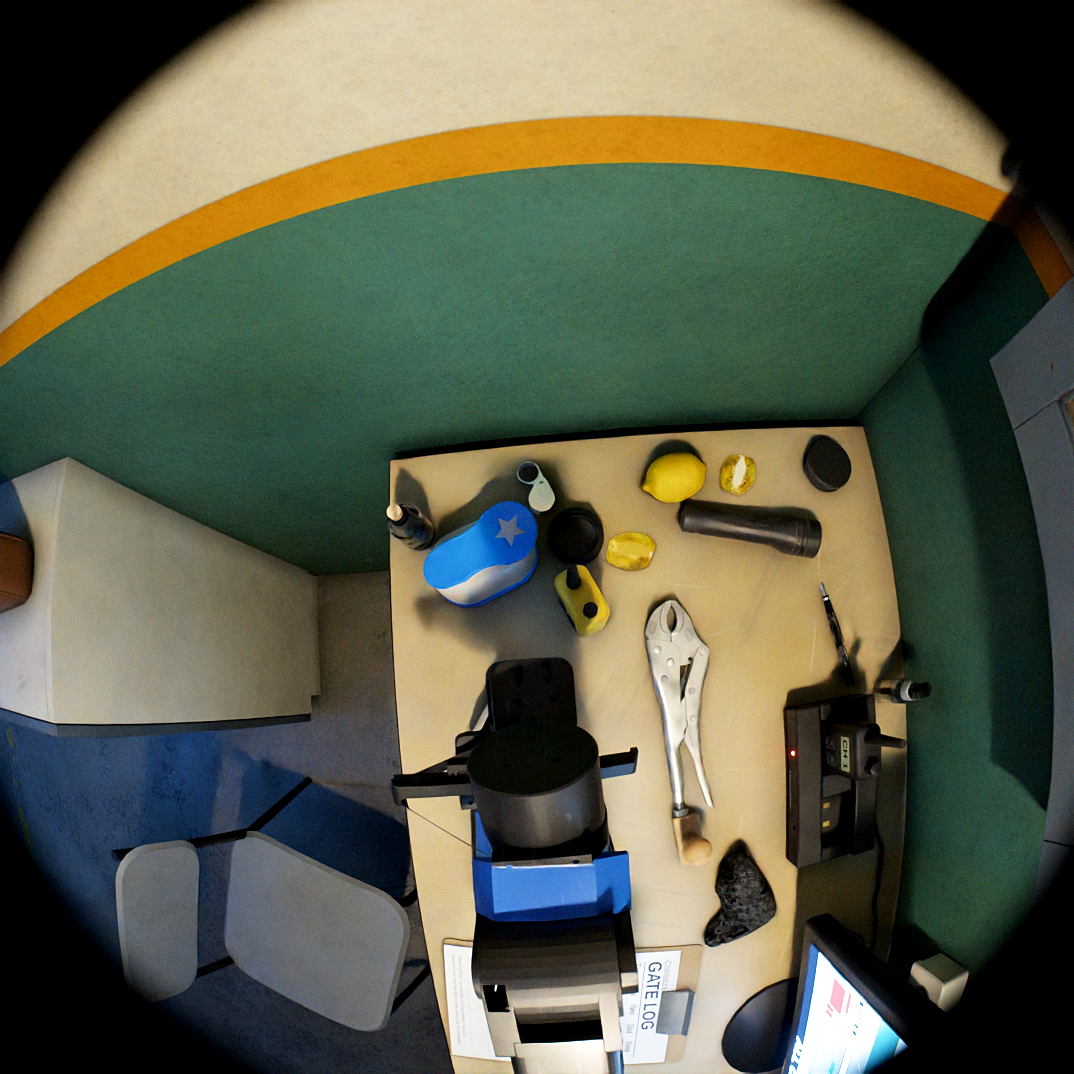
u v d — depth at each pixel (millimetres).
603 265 396
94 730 545
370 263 365
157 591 757
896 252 349
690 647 601
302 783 1253
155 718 697
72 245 237
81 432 497
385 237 340
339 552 1208
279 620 1192
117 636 638
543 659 318
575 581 489
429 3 162
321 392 540
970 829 396
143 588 719
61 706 485
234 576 1016
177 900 643
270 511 889
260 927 814
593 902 218
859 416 666
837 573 622
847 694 589
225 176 245
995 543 401
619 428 701
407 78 211
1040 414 242
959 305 395
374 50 186
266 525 963
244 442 622
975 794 402
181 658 801
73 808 1304
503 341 493
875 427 626
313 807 1301
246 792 1315
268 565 1166
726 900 520
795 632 610
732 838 562
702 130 259
